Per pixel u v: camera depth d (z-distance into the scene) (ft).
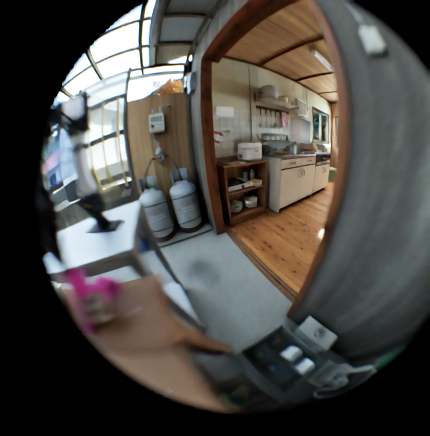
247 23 1.175
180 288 2.277
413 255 0.366
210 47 1.994
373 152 0.608
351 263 0.885
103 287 0.289
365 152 0.659
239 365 1.021
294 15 1.152
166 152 4.355
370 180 0.677
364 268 0.766
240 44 3.009
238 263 3.590
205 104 3.184
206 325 1.838
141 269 0.834
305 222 5.311
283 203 6.060
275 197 6.036
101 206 0.851
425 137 0.221
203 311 2.157
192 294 2.547
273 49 3.341
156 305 0.367
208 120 3.415
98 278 0.315
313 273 1.286
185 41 2.270
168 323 0.310
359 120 0.617
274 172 5.677
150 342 0.185
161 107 3.479
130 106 2.831
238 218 5.448
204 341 0.688
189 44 2.466
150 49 1.804
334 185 0.924
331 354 0.892
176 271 3.157
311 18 1.088
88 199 0.652
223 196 5.172
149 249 3.828
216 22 1.333
